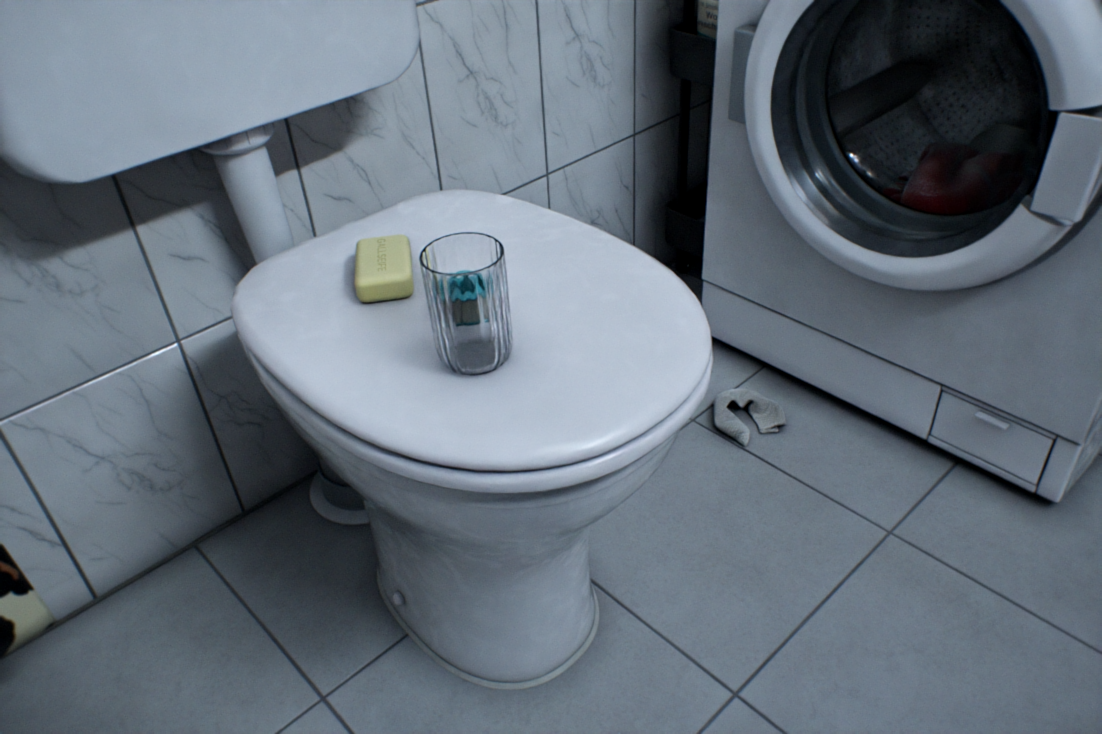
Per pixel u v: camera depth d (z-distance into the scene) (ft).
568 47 4.339
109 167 2.652
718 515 3.960
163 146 2.733
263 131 3.026
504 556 2.710
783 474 4.146
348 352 2.469
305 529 4.022
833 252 3.868
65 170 2.568
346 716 3.267
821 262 4.130
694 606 3.574
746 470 4.180
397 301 2.659
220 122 2.822
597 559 3.793
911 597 3.561
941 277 3.540
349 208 3.831
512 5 3.997
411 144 3.921
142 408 3.540
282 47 2.855
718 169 4.333
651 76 4.857
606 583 3.688
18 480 3.317
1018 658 3.325
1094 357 3.400
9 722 3.333
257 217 3.216
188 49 2.658
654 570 3.730
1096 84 2.861
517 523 2.356
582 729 3.176
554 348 2.428
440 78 3.885
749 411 4.474
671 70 4.763
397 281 2.613
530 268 2.777
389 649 3.492
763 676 3.309
